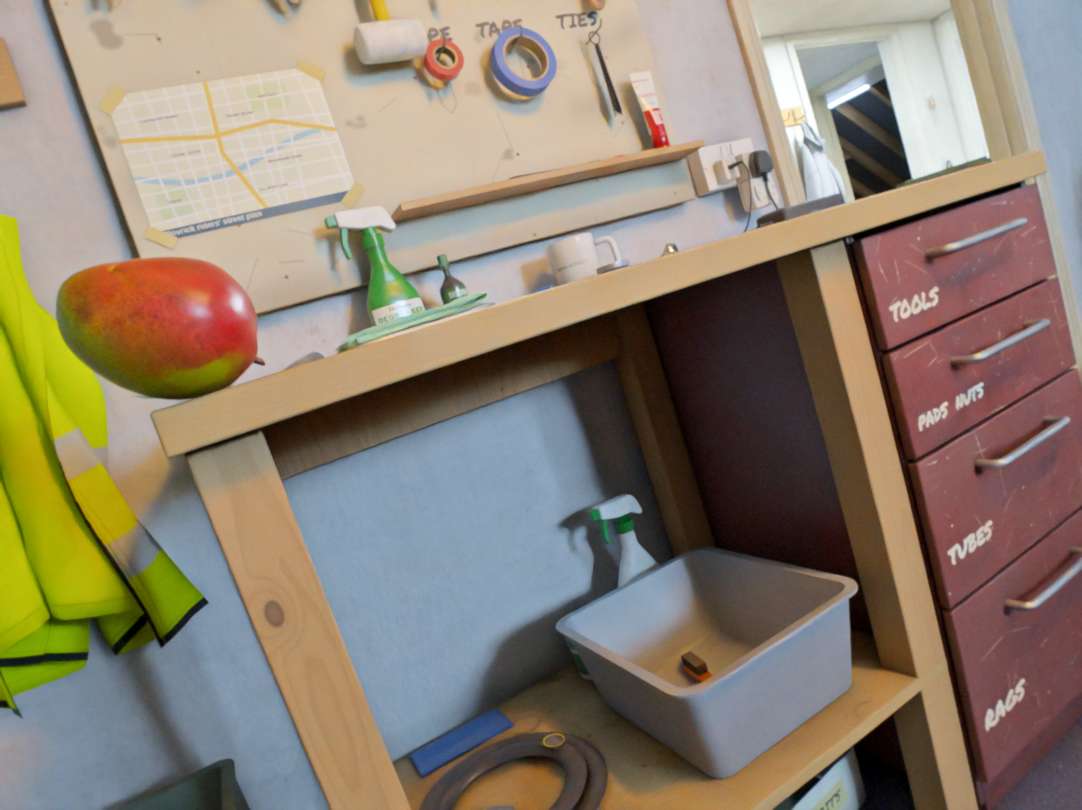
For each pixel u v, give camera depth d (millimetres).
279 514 552
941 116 4502
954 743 912
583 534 1256
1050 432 921
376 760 582
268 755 1022
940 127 4494
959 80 4453
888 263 836
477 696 1166
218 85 972
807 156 3825
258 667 1019
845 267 829
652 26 1336
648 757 906
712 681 774
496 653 1181
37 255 904
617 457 1289
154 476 963
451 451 1152
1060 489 996
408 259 1091
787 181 1460
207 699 988
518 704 1147
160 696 962
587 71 1235
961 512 892
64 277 917
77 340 461
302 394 532
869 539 877
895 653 902
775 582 1016
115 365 469
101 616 880
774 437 1064
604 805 842
